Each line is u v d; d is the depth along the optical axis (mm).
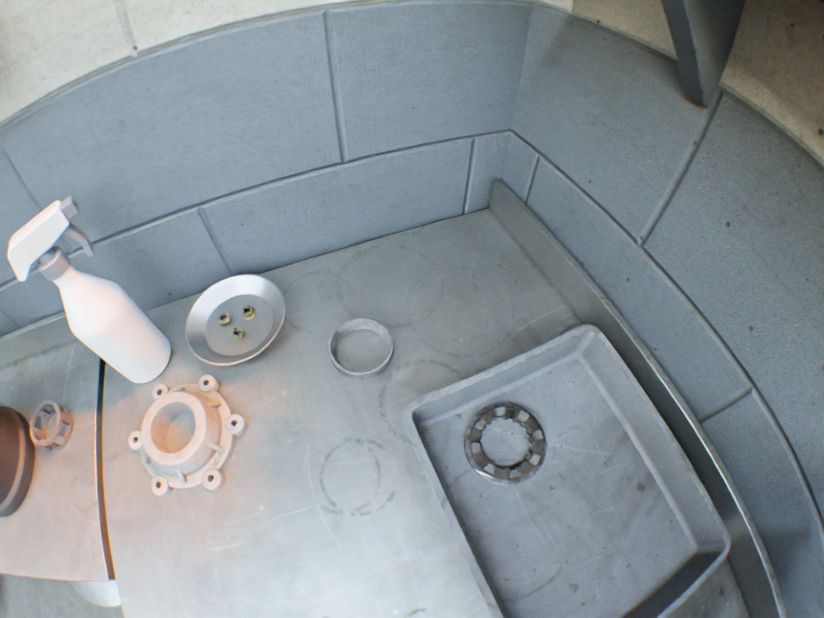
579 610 235
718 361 281
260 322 456
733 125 207
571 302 467
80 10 203
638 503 298
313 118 401
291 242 533
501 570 274
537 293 491
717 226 255
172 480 324
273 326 446
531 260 531
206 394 393
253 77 337
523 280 507
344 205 520
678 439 317
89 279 313
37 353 426
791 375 195
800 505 161
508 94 470
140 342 374
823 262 154
